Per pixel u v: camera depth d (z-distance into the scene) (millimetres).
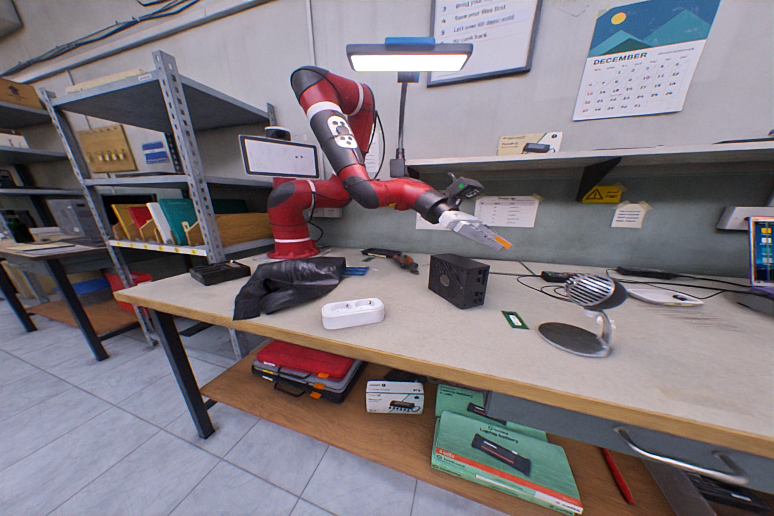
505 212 862
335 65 890
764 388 287
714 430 238
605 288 325
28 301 1639
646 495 497
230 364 1148
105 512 604
